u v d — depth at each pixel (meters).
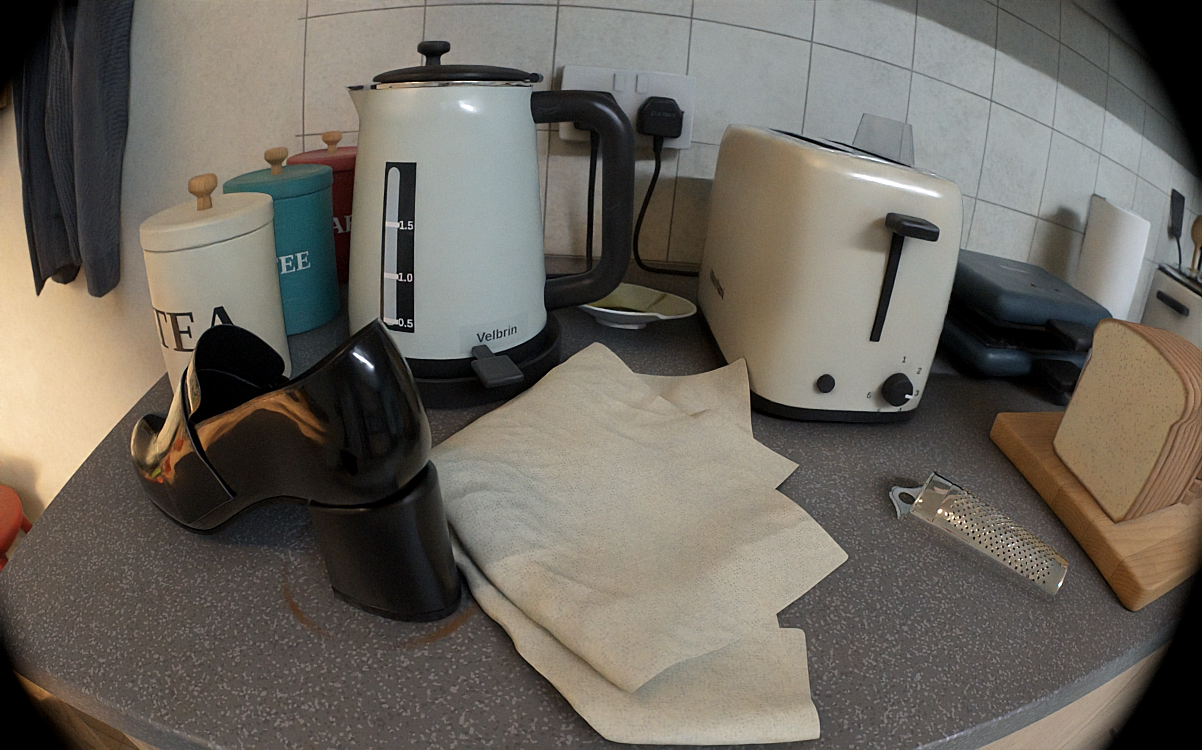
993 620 0.232
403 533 0.210
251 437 0.208
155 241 0.288
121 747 0.708
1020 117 0.610
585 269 0.669
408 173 0.335
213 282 0.314
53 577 0.195
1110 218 0.549
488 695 0.204
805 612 0.250
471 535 0.253
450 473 0.273
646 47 0.588
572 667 0.211
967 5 0.537
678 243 0.703
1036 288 0.474
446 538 0.229
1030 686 0.188
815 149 0.333
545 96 0.364
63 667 0.153
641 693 0.198
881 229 0.332
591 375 0.393
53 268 0.520
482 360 0.368
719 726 0.182
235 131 0.602
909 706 0.194
